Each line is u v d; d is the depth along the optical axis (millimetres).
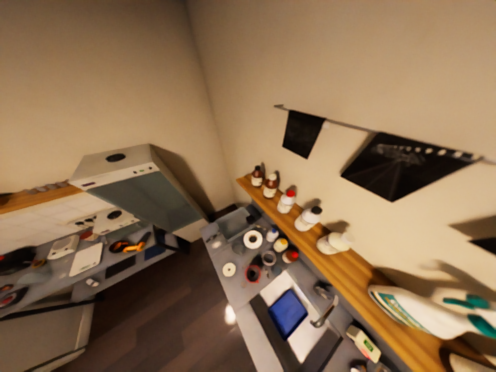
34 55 514
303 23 282
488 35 148
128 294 1392
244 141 806
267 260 937
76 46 546
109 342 1145
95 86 644
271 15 327
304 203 603
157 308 1312
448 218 245
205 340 1159
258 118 576
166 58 703
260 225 1151
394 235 341
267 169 738
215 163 1433
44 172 763
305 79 334
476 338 302
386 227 348
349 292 392
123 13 550
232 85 617
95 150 815
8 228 857
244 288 814
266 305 871
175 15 622
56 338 1009
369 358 591
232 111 744
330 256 469
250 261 931
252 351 631
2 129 591
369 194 343
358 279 417
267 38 364
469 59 163
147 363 1065
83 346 1116
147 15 583
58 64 553
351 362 609
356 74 253
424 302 278
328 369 594
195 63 778
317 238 520
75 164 811
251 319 712
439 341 322
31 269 911
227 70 592
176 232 1425
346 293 390
